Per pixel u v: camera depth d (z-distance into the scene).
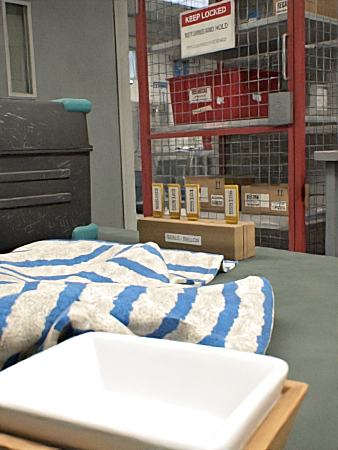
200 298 0.377
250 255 0.727
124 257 0.546
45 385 0.257
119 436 0.189
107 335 0.290
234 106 2.572
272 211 2.613
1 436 0.214
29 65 3.504
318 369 0.358
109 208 4.010
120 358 0.281
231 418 0.194
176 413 0.256
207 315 0.367
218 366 0.256
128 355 0.280
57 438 0.206
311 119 2.245
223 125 2.494
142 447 0.185
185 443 0.179
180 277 0.543
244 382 0.248
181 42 2.556
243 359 0.252
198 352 0.263
